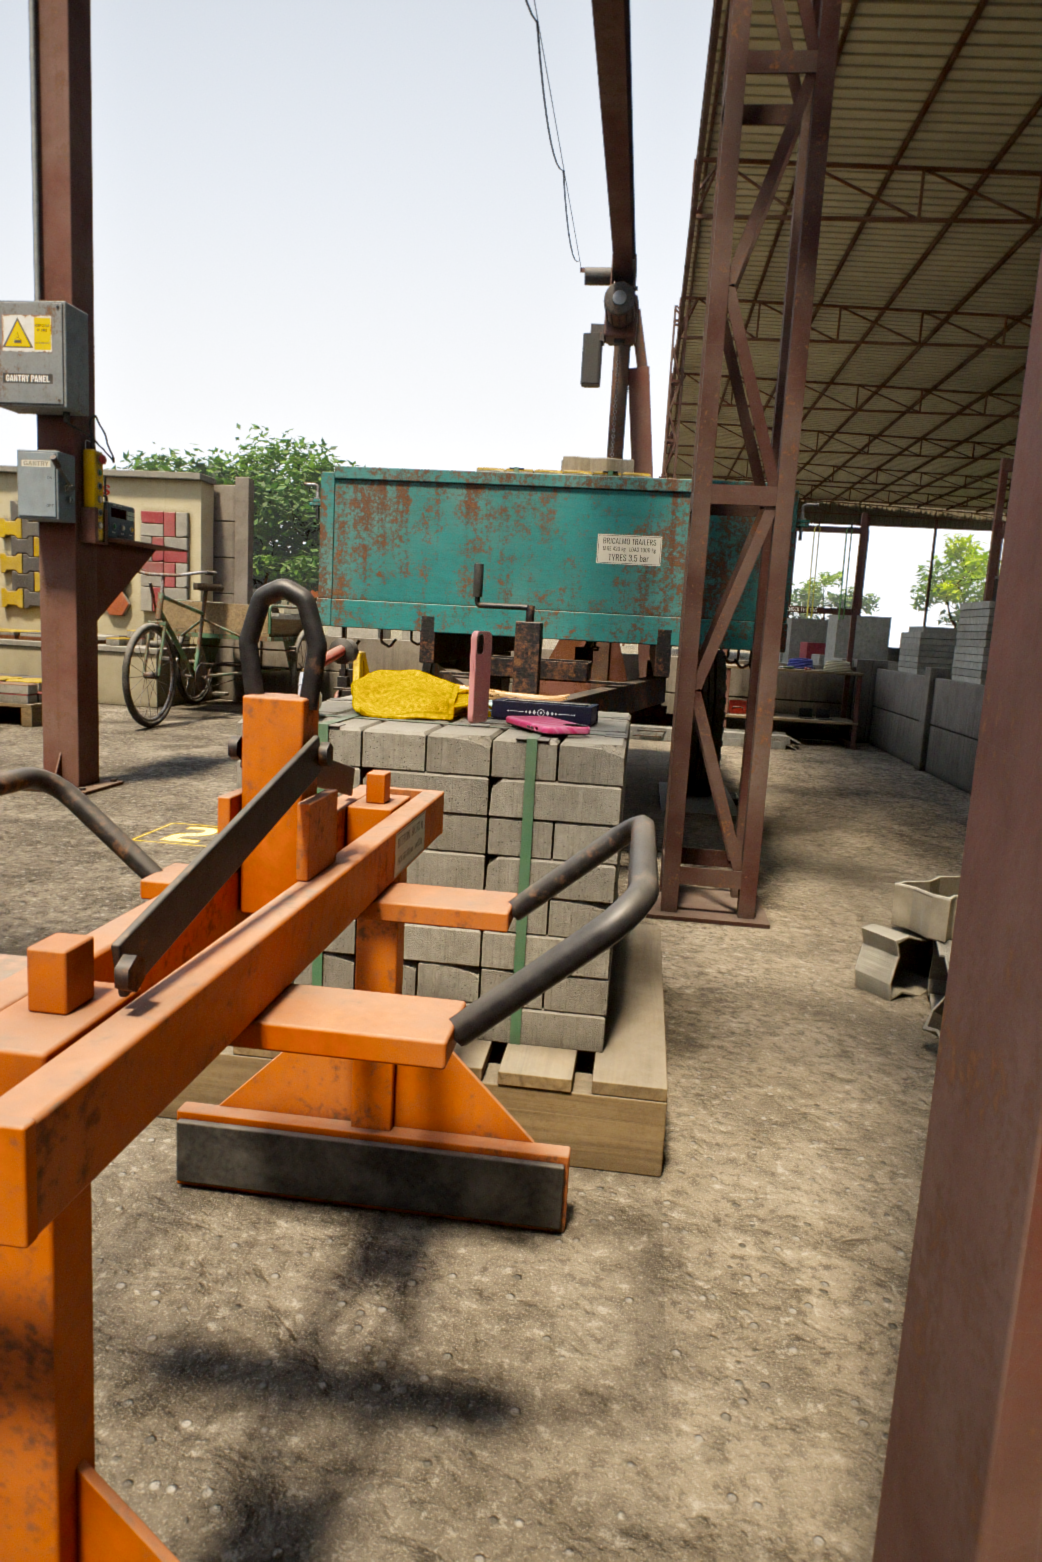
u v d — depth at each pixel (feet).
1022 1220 1.562
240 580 27.230
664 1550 2.806
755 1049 6.249
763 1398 3.387
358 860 3.100
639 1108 4.679
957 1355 1.796
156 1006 1.879
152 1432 3.108
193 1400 3.242
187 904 2.069
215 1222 4.186
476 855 4.938
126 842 3.543
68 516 12.637
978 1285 1.722
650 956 6.528
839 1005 7.085
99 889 8.907
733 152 8.069
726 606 8.622
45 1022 1.765
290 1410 3.224
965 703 18.328
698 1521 2.904
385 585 10.406
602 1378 3.437
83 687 13.295
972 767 17.719
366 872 3.194
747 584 9.939
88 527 12.921
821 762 21.151
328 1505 2.888
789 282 8.807
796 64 7.919
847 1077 5.921
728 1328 3.720
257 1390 3.299
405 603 10.382
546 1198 4.184
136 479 26.341
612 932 2.269
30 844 10.381
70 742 13.284
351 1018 2.356
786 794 16.542
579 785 4.820
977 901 1.866
